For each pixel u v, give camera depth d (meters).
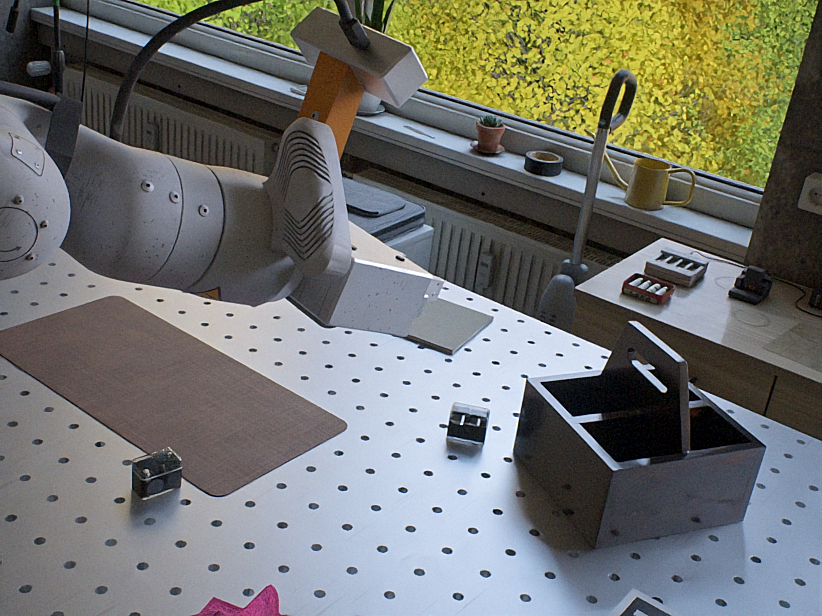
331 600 1.037
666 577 1.129
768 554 1.187
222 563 1.068
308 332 1.546
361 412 1.361
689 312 1.950
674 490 1.163
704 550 1.180
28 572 1.025
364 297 0.577
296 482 1.207
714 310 1.971
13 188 0.434
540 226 2.818
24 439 1.224
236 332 1.521
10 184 0.433
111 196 0.503
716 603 1.111
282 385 1.400
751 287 2.040
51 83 3.978
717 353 1.859
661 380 1.346
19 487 1.142
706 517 1.208
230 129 3.263
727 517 1.223
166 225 0.510
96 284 1.610
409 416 1.366
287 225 0.550
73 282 1.607
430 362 1.506
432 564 1.104
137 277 0.525
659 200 2.542
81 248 0.516
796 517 1.260
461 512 1.191
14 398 1.299
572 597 1.082
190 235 0.521
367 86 0.567
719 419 1.247
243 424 1.302
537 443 1.257
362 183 2.993
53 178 0.452
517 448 1.305
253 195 0.553
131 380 1.366
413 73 0.553
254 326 1.548
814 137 2.044
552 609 1.062
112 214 0.501
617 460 1.244
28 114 0.499
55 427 1.253
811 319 1.985
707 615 1.082
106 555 1.060
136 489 1.152
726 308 1.986
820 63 1.998
